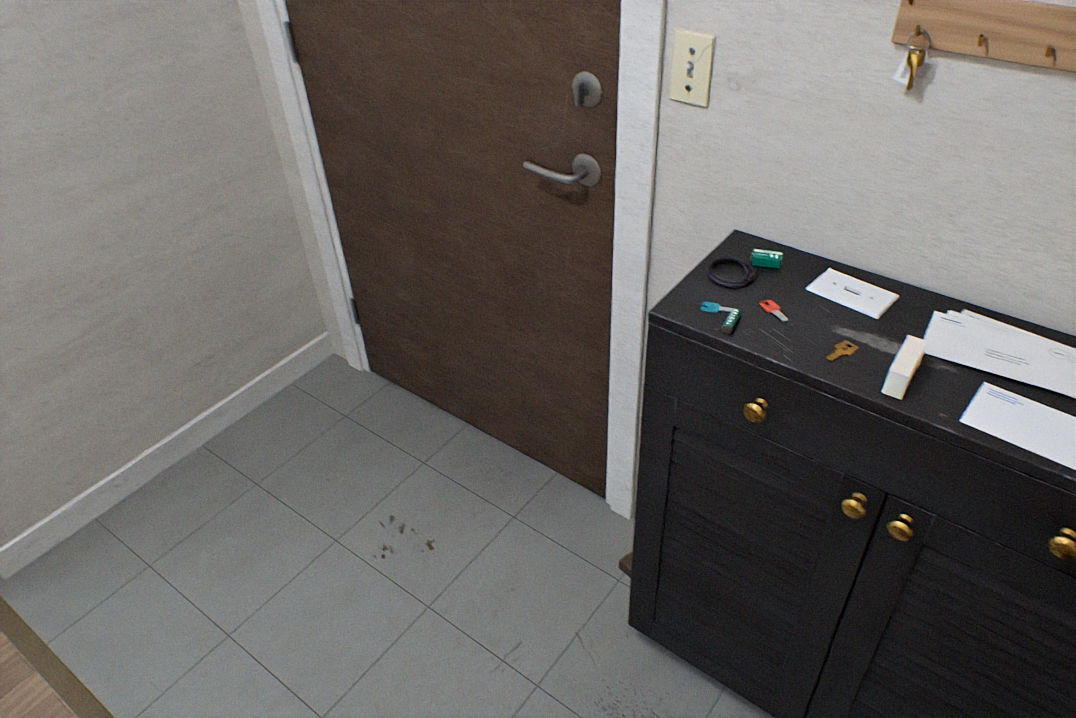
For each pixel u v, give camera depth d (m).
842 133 1.208
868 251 1.284
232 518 2.148
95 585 2.004
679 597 1.606
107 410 2.086
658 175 1.457
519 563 2.003
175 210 2.027
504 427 2.261
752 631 1.515
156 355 2.140
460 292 2.040
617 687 1.750
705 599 1.549
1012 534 1.035
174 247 2.063
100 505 2.164
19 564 2.041
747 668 1.595
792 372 1.112
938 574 1.153
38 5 1.627
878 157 1.194
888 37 1.099
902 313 1.192
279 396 2.512
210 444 2.363
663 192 1.471
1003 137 1.079
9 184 1.704
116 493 2.189
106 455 2.134
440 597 1.937
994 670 1.186
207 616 1.924
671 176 1.441
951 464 1.034
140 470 2.223
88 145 1.801
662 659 1.796
